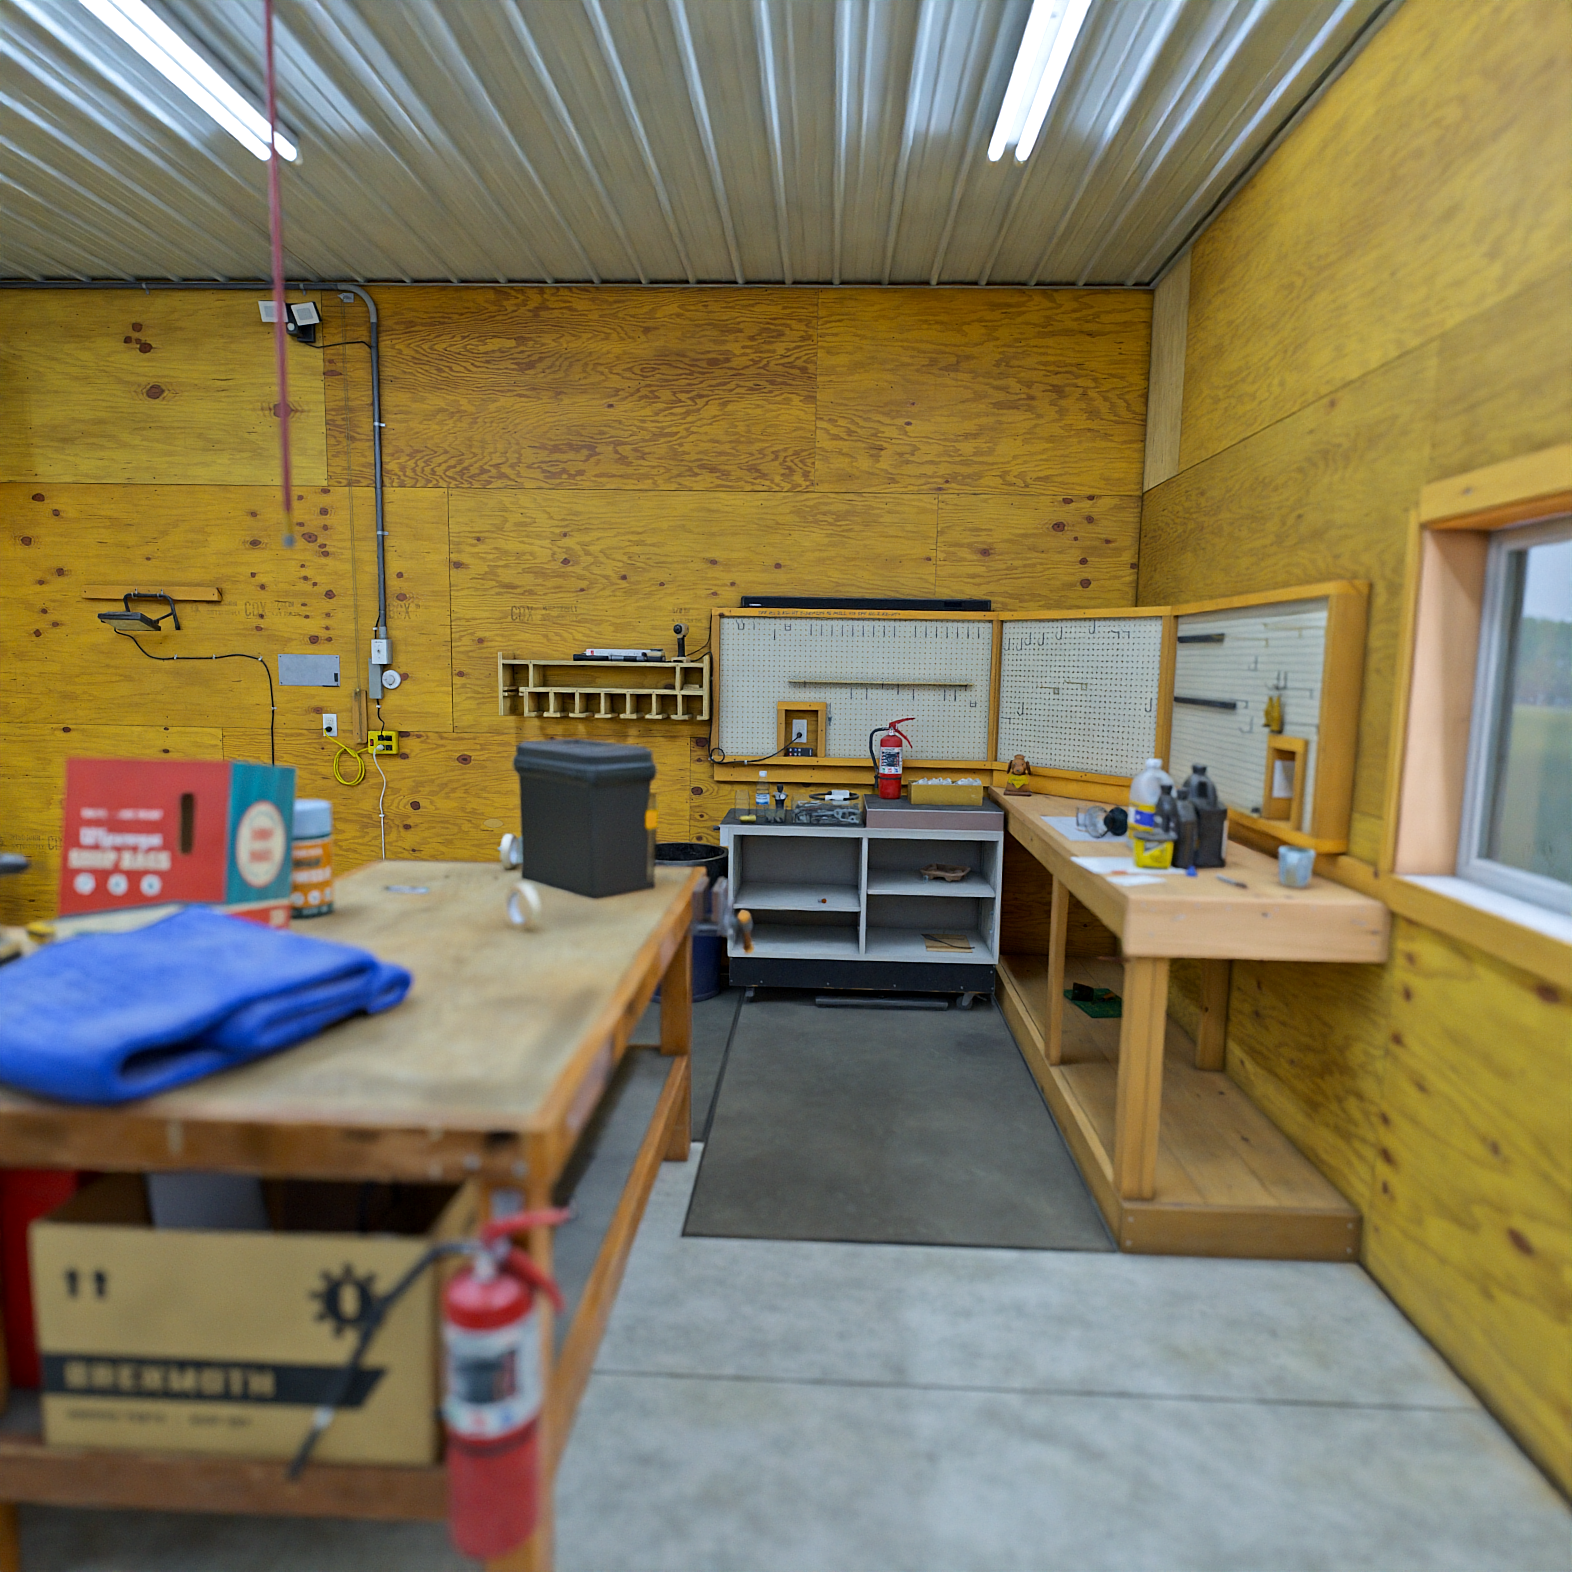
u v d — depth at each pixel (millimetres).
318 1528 1874
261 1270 1545
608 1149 2594
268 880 2296
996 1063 4081
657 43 2950
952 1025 4498
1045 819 3957
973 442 4866
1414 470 2588
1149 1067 2763
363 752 5166
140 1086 1498
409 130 3474
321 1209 2092
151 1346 1567
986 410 4846
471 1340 1381
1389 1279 2617
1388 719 2682
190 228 4273
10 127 3503
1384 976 2671
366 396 4952
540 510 4985
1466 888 2471
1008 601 4949
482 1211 1511
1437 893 2417
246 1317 1555
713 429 4907
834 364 4848
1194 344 4200
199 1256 1546
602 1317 2007
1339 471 2972
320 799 5204
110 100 3318
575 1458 2048
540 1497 1484
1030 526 4902
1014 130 3315
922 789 4685
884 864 5060
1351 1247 2760
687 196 3934
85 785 2151
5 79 3206
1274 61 2989
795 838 5062
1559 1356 2014
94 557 5099
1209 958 3673
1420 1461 2080
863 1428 2142
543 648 5066
